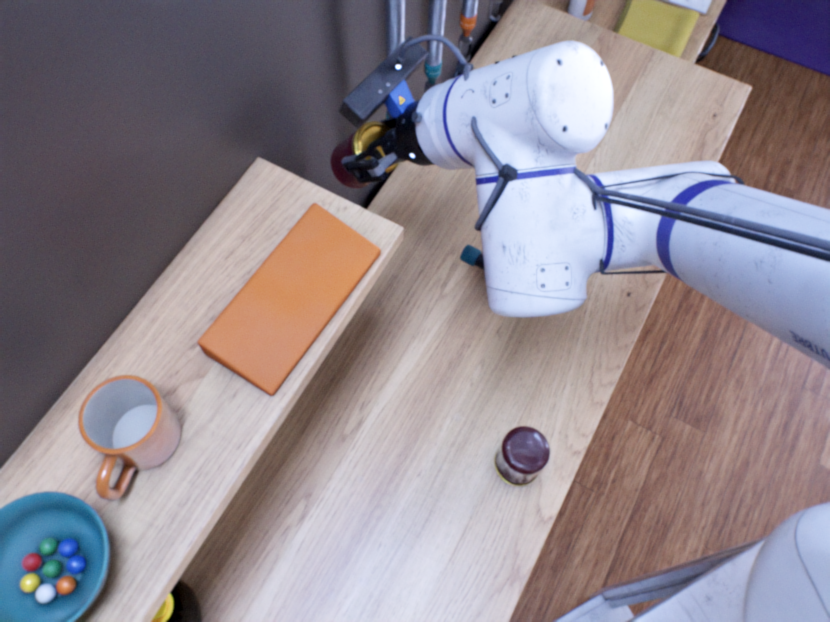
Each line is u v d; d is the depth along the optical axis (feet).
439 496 3.384
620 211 2.230
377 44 3.314
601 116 2.150
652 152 4.315
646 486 6.306
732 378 6.774
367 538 3.293
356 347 3.712
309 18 2.657
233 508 3.340
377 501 3.368
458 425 3.539
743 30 8.751
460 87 2.323
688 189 2.088
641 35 5.043
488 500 3.381
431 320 3.789
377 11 3.153
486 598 3.191
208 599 3.166
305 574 3.219
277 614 3.145
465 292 3.868
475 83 2.262
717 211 1.891
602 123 2.154
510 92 2.114
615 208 2.230
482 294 3.864
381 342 3.727
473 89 2.258
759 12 8.893
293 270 2.462
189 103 2.238
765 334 6.984
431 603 3.177
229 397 2.348
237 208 2.674
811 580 0.632
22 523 2.086
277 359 2.354
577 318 3.813
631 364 6.814
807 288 1.489
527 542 3.301
